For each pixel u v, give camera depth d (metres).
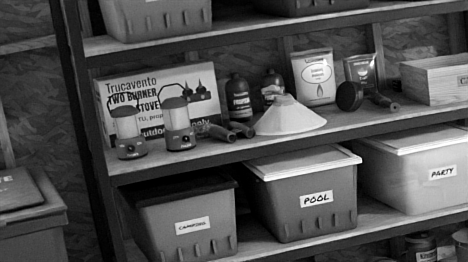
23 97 3.779
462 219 4.025
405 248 4.478
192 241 3.613
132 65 3.923
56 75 3.806
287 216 3.743
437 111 3.818
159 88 3.728
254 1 3.810
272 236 3.892
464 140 3.924
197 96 3.806
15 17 3.660
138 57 3.268
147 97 3.719
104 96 3.643
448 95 3.892
